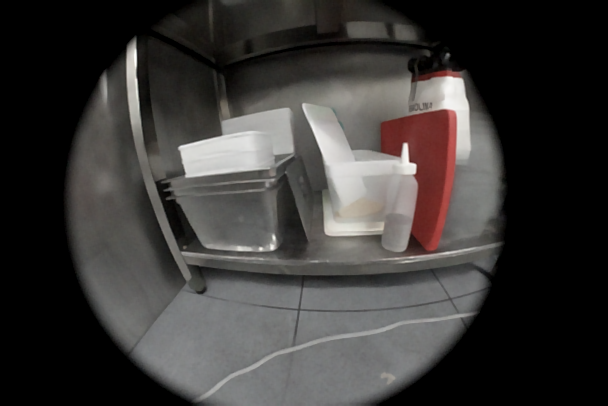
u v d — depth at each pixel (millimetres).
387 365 209
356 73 570
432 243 252
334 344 279
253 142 284
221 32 404
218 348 287
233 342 303
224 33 413
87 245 211
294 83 634
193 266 418
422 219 286
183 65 462
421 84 305
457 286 312
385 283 404
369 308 344
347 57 551
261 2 295
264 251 346
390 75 541
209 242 364
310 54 574
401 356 216
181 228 391
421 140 267
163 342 282
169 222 354
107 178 267
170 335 305
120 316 246
